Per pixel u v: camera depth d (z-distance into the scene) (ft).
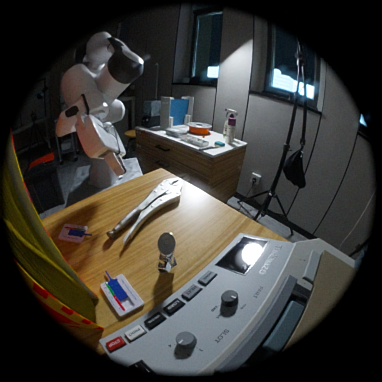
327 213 3.478
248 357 0.261
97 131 0.752
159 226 1.081
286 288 0.463
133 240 0.961
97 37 1.062
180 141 3.731
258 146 4.464
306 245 0.691
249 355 0.266
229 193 4.652
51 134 10.487
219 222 1.151
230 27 3.109
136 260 0.846
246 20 2.647
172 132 4.129
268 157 4.367
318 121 2.930
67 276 0.412
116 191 1.355
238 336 0.364
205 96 4.982
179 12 3.688
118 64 0.892
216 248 0.963
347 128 2.371
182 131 4.175
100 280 0.698
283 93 3.796
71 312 0.308
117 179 2.587
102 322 0.504
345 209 2.999
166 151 4.153
